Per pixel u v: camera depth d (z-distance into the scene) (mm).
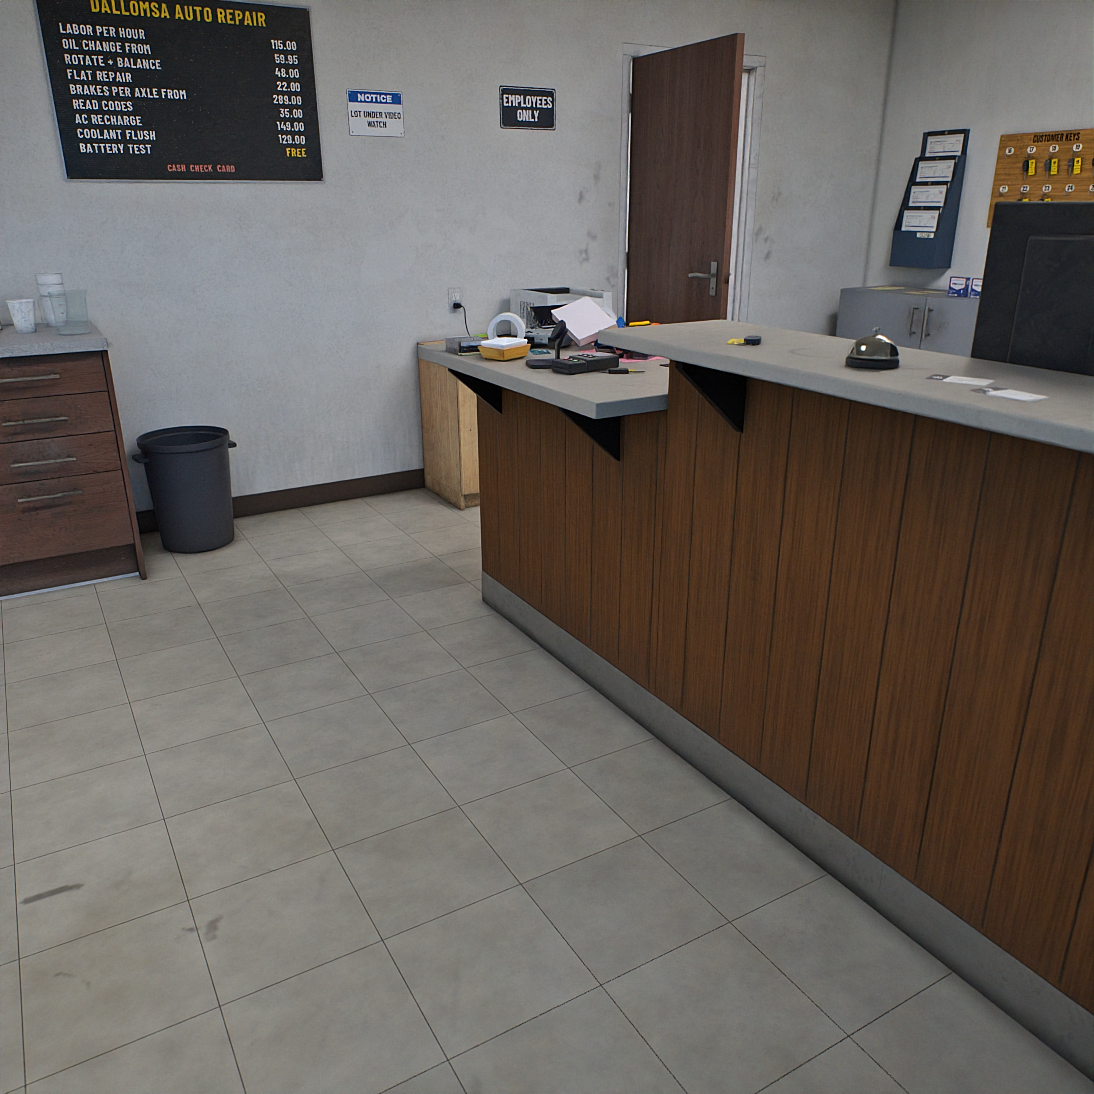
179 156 3579
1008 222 1541
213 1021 1586
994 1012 1596
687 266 4343
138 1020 1589
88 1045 1542
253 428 4052
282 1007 1613
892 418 1576
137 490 3884
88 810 2140
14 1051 1532
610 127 4488
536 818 2105
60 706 2585
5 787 2227
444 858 1978
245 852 1999
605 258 4698
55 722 2505
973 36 4799
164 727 2479
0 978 1676
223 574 3502
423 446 4480
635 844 2018
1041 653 1413
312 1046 1538
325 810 2137
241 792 2203
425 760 2327
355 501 4354
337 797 2183
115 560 3445
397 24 3846
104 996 1637
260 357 3975
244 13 3543
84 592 3346
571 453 2538
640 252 4660
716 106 3976
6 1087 1469
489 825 2082
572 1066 1500
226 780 2250
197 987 1655
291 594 3320
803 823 1969
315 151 3826
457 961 1709
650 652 2373
